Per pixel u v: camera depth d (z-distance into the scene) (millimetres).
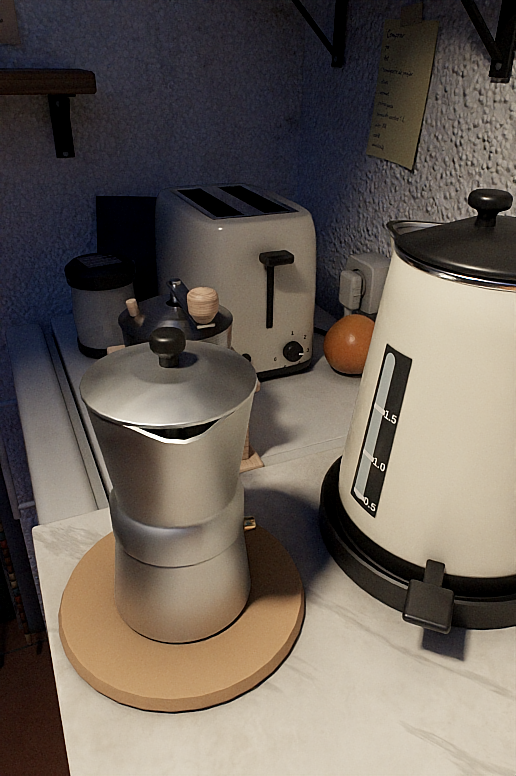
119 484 303
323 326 864
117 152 839
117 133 827
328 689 331
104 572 389
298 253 657
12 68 730
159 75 815
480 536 348
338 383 717
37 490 546
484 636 363
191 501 296
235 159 911
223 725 312
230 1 810
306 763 297
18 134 779
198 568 324
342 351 699
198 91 846
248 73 863
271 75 876
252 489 480
